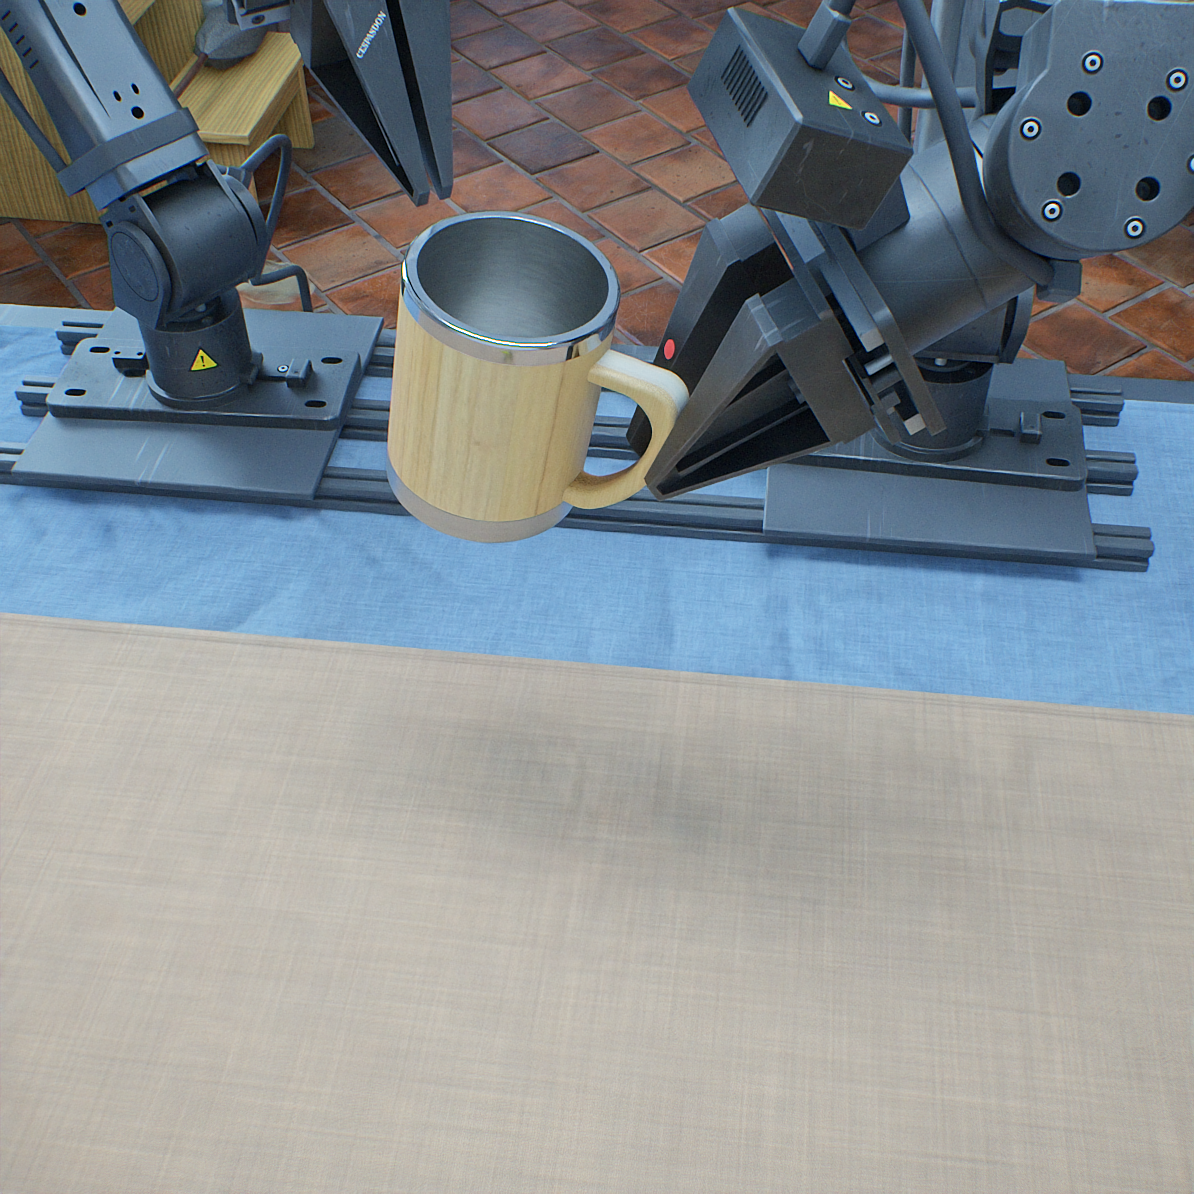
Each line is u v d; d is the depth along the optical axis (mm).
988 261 515
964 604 855
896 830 740
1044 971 682
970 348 821
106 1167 620
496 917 706
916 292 519
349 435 966
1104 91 433
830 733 785
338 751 780
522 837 739
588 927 701
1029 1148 622
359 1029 664
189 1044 660
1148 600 856
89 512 920
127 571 882
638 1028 663
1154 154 435
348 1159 622
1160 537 894
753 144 462
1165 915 703
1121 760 770
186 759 777
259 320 1022
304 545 897
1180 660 822
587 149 2750
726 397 533
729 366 531
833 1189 610
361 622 850
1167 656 824
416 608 857
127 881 722
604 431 940
